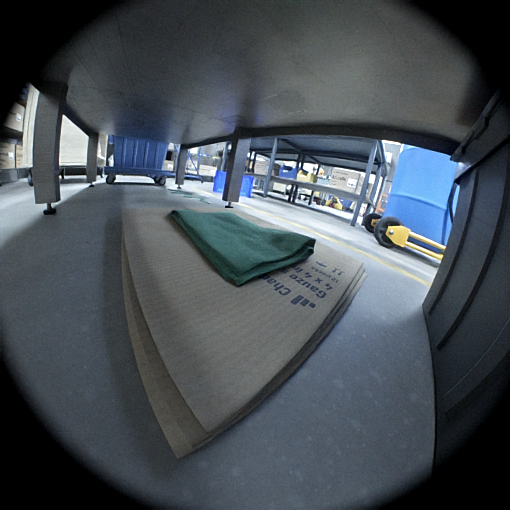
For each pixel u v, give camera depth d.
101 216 0.330
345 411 0.082
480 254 0.095
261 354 0.105
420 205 0.673
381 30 0.075
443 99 0.121
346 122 0.357
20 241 0.122
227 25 0.116
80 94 0.214
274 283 0.200
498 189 0.070
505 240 0.060
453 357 0.084
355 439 0.061
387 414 0.075
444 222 0.603
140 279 0.143
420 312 0.224
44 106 0.128
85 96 0.234
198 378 0.077
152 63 0.185
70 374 0.052
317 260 0.304
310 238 0.296
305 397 0.094
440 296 0.173
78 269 0.144
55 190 0.245
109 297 0.131
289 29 0.117
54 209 0.264
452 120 0.147
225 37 0.141
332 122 0.386
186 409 0.063
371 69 0.147
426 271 0.521
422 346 0.145
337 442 0.061
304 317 0.152
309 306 0.170
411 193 0.712
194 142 1.017
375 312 0.213
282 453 0.055
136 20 0.075
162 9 0.070
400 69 0.120
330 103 0.292
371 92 0.201
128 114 0.448
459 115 0.126
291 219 0.844
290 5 0.078
